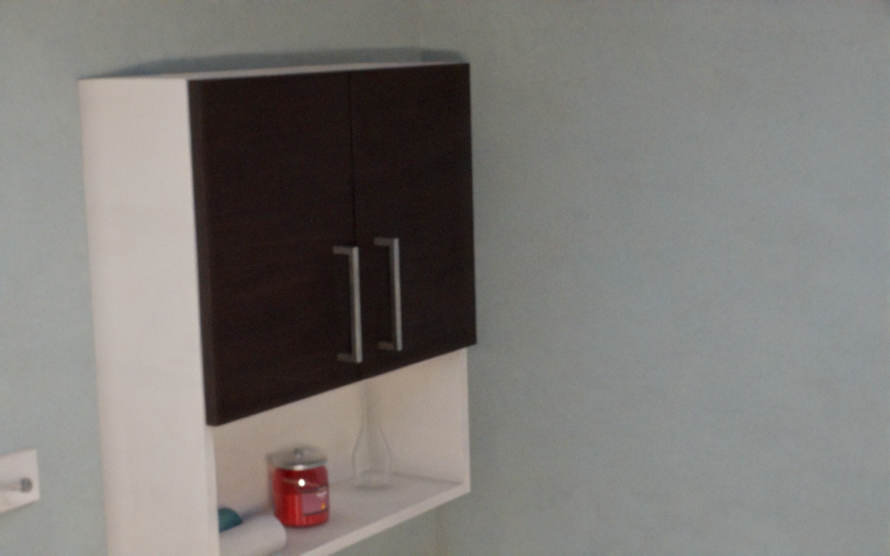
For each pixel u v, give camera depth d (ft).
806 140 7.798
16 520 6.796
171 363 6.839
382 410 8.695
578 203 8.550
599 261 8.530
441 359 8.428
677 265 8.280
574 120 8.491
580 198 8.539
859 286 7.757
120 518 7.153
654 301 8.384
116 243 6.917
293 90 7.016
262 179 6.887
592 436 8.712
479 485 9.176
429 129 7.875
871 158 7.632
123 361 6.998
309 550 7.444
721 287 8.160
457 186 8.107
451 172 8.055
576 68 8.439
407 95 7.707
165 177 6.701
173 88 6.604
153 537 7.054
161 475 6.970
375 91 7.498
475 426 9.131
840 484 7.959
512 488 9.052
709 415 8.303
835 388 7.900
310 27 8.162
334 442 8.515
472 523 9.242
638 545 8.651
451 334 8.152
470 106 8.156
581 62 8.417
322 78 7.173
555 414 8.822
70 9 6.853
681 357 8.344
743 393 8.178
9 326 6.696
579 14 8.383
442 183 7.997
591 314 8.605
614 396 8.599
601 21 8.318
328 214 7.273
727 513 8.327
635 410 8.541
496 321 8.949
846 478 7.937
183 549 6.961
